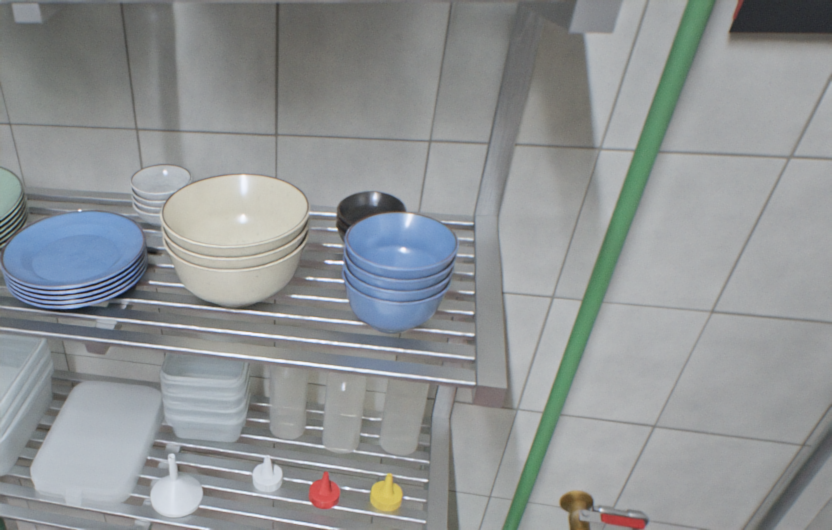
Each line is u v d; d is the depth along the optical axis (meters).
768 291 0.901
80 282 0.777
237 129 0.937
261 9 0.834
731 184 0.831
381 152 0.909
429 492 1.040
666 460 1.113
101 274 0.789
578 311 0.910
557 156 0.859
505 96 0.813
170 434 1.159
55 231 0.873
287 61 0.865
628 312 0.967
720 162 0.818
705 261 0.896
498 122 0.834
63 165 1.039
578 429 1.117
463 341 1.044
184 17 0.861
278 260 0.721
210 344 0.752
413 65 0.832
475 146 0.875
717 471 1.103
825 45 0.724
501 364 0.701
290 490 1.058
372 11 0.806
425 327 0.750
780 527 1.143
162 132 0.966
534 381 1.079
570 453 1.153
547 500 1.233
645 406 1.058
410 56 0.827
